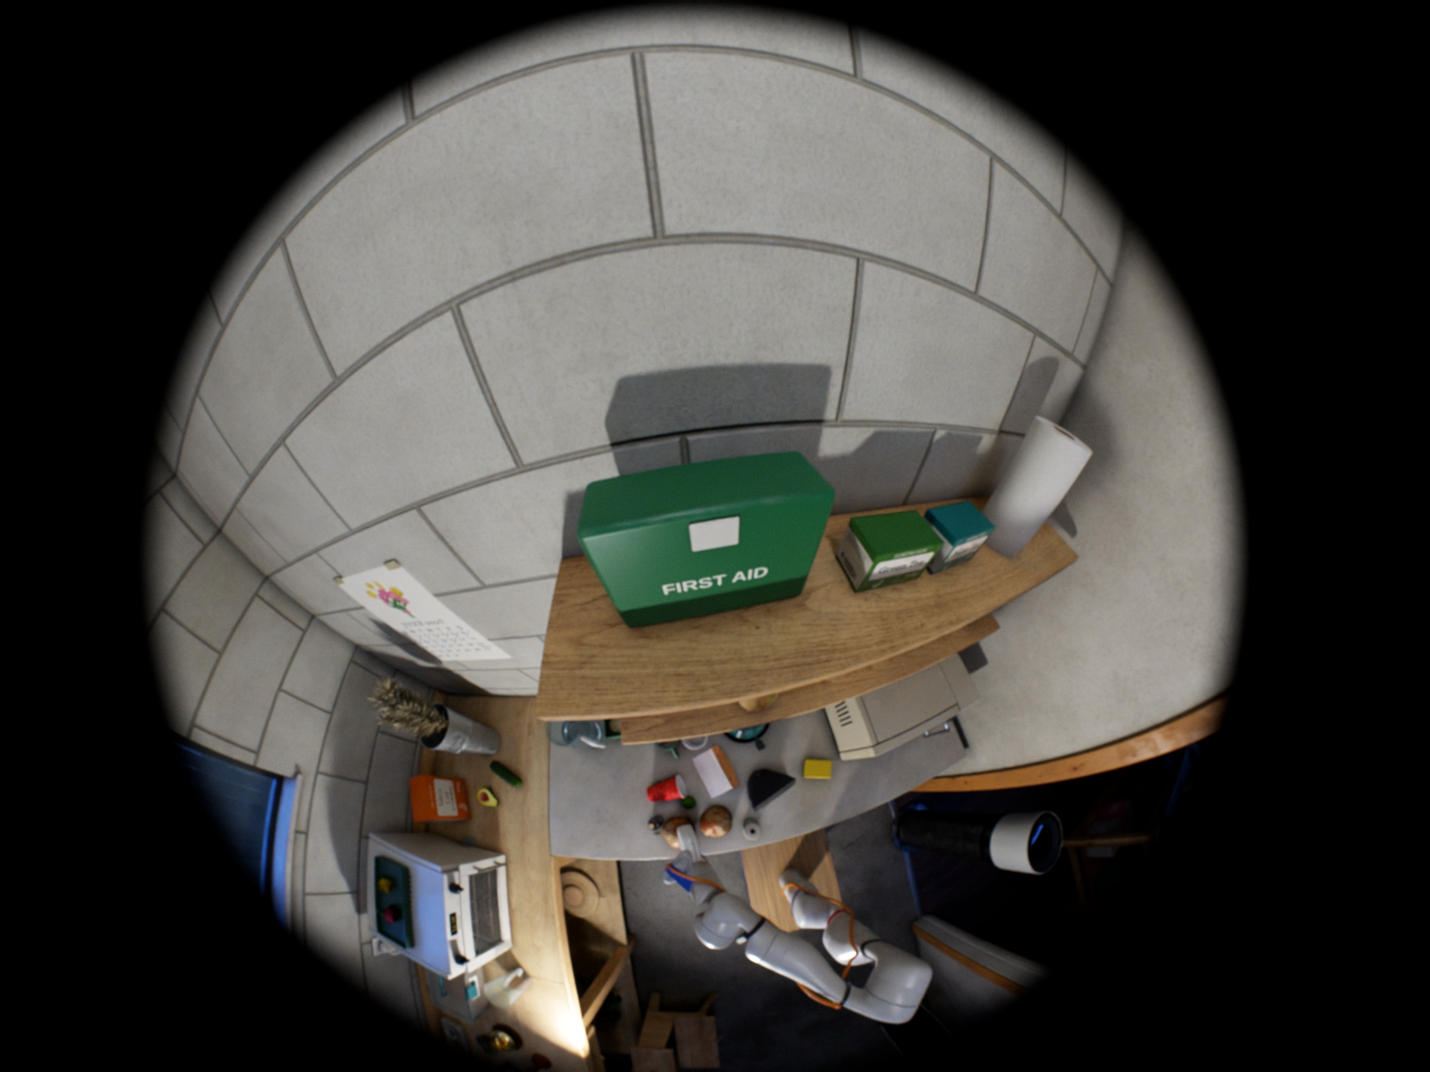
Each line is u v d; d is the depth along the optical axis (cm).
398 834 36.6
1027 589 27.4
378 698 39.0
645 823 63.5
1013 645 50.2
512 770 73.3
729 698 25.6
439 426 22.5
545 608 50.4
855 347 23.3
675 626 31.6
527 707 90.6
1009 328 18.1
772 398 27.6
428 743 55.7
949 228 11.0
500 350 19.1
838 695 51.0
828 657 27.1
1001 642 54.8
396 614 45.0
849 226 13.6
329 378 12.8
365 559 32.4
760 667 27.4
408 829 43.8
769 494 21.1
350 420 17.3
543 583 44.9
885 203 11.0
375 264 8.0
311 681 34.2
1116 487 18.9
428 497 28.3
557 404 24.6
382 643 55.0
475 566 39.2
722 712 51.9
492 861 44.7
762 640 29.5
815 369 25.2
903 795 108.4
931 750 65.0
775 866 59.8
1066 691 30.6
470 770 71.0
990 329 19.0
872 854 88.9
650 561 23.4
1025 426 30.5
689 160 9.5
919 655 53.2
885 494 40.6
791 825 59.5
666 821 62.0
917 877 70.0
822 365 24.9
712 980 47.5
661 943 66.1
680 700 25.8
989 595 28.3
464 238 10.4
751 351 23.5
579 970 44.2
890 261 15.6
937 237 12.3
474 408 22.4
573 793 69.6
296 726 24.2
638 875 96.6
